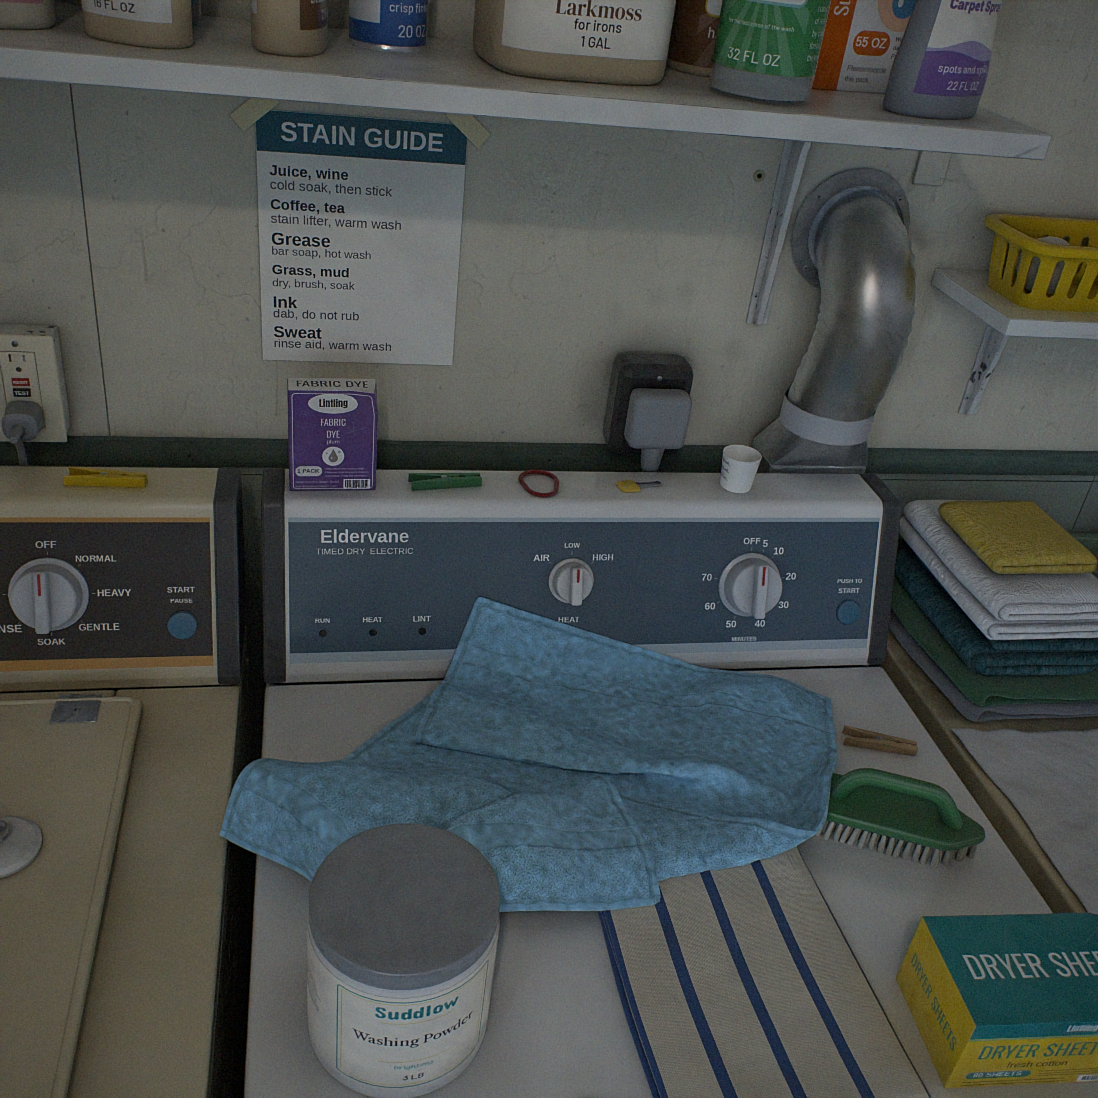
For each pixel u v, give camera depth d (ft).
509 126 3.506
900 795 3.341
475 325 3.844
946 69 2.945
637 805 3.282
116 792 3.055
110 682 3.513
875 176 3.804
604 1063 2.595
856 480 4.088
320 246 3.593
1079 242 3.965
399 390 3.923
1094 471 4.683
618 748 3.450
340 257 3.624
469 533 3.653
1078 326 3.684
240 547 3.618
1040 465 4.612
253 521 4.098
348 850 2.490
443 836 2.557
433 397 3.962
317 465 3.531
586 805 3.160
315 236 3.573
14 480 3.434
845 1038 2.703
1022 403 4.454
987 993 2.587
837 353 3.747
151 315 3.619
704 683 3.819
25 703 3.323
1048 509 4.782
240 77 2.561
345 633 3.635
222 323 3.676
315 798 2.911
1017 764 3.759
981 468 4.563
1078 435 4.594
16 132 3.256
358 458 3.550
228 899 3.073
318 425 3.457
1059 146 3.887
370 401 3.458
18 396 3.547
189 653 3.540
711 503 3.823
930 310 4.146
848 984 2.839
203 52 2.654
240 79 2.564
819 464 4.135
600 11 2.795
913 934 3.027
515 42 2.814
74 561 3.407
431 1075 2.435
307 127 3.391
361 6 2.930
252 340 3.726
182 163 3.386
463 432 4.060
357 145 3.446
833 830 3.317
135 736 3.295
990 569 3.934
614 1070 2.583
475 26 3.052
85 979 2.563
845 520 3.934
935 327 4.189
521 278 3.783
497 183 3.595
